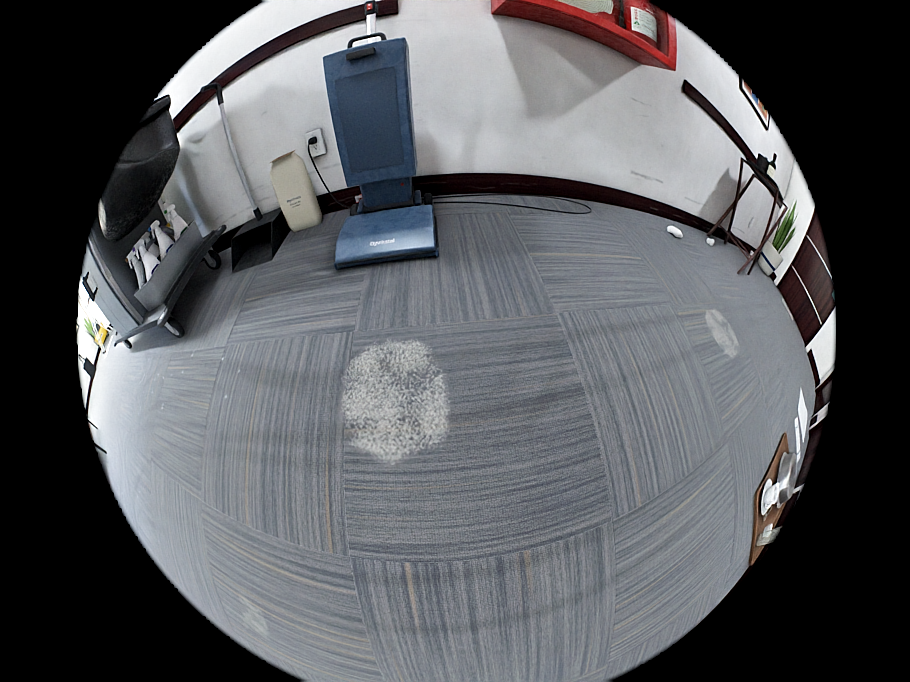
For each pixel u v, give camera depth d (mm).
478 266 682
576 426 425
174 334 530
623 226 877
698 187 789
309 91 459
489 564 282
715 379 441
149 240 329
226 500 284
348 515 329
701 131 466
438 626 194
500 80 548
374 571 266
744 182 561
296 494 338
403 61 322
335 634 140
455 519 336
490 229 795
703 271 747
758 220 763
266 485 336
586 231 817
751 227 870
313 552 269
